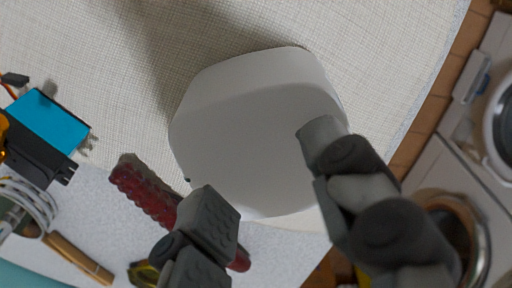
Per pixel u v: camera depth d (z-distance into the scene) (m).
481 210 0.837
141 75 0.139
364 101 0.153
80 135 0.135
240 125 0.098
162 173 0.157
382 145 0.162
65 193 0.161
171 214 0.146
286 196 0.109
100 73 0.138
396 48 0.146
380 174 0.059
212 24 0.135
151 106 0.145
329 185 0.056
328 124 0.080
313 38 0.141
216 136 0.099
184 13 0.132
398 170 1.307
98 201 0.164
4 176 0.149
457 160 1.046
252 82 0.100
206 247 0.070
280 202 0.110
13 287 0.176
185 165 0.102
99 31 0.131
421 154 1.267
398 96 0.154
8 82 0.126
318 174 0.069
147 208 0.139
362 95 0.152
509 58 0.959
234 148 0.101
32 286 0.188
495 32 1.064
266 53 0.125
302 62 0.113
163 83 0.141
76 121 0.140
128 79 0.140
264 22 0.137
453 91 1.174
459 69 1.172
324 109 0.098
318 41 0.142
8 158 0.102
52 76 0.136
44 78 0.136
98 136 0.148
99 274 0.179
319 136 0.076
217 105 0.095
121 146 0.150
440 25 0.144
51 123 0.126
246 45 0.139
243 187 0.107
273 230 0.180
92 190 0.161
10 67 0.131
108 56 0.135
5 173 0.154
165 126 0.149
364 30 0.142
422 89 0.156
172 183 0.160
